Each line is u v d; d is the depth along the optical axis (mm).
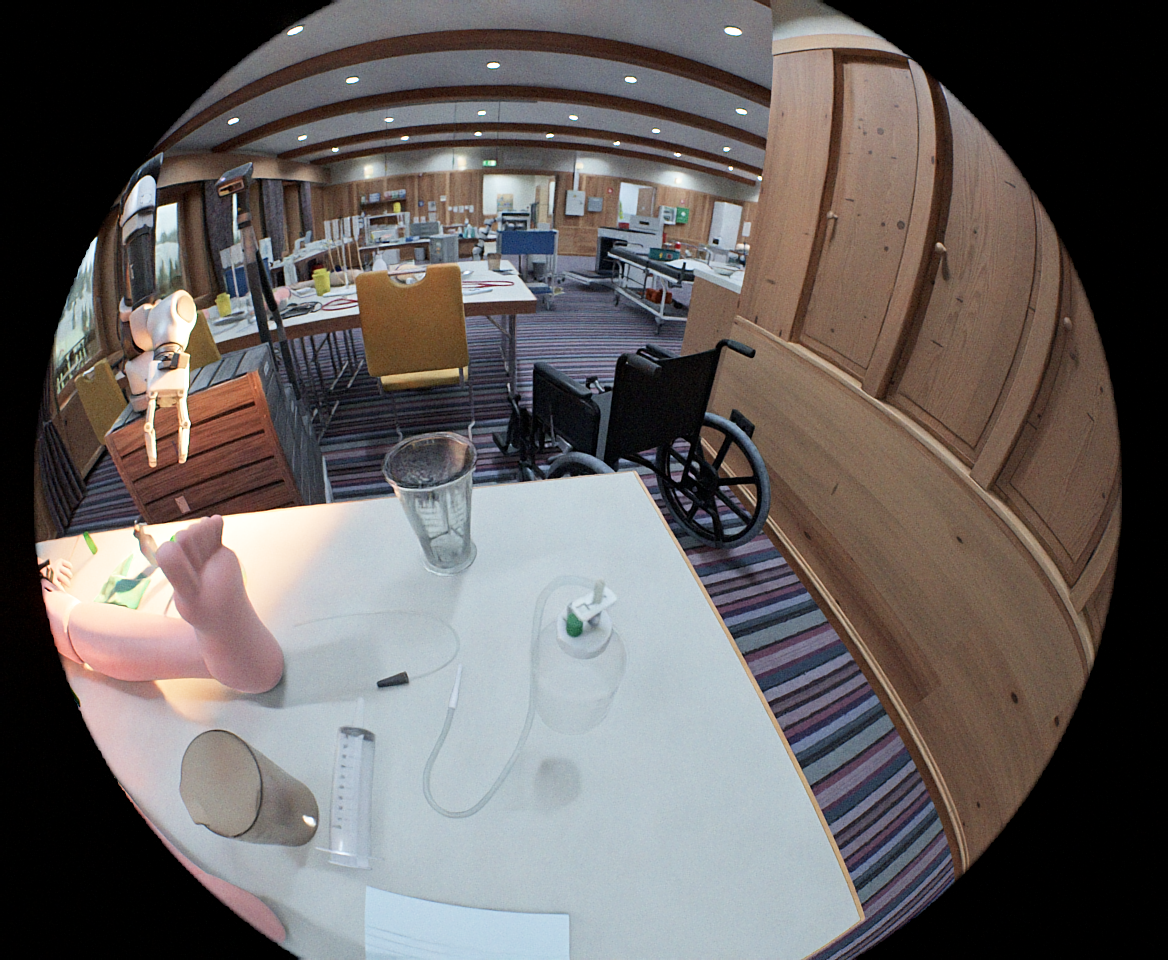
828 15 389
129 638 226
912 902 350
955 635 769
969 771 578
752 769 316
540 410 1306
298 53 1010
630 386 1004
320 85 1866
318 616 414
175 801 169
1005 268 496
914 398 932
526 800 292
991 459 663
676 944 177
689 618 464
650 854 254
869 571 1121
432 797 282
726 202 8905
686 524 1624
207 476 740
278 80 1215
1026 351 494
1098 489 313
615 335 3698
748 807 285
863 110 685
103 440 989
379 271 1172
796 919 176
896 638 994
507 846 255
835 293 1150
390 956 136
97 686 203
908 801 705
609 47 1823
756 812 279
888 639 1027
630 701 378
